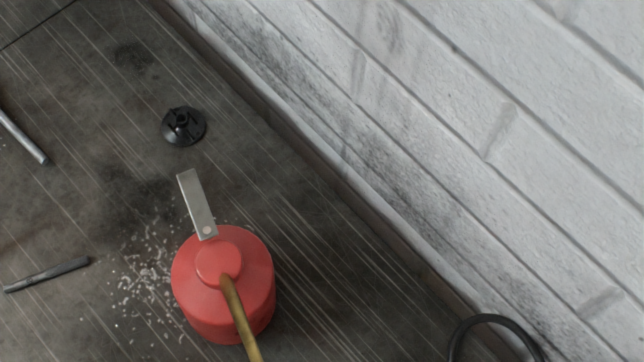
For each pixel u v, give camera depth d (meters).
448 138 0.494
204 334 0.578
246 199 0.648
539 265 0.508
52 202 0.645
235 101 0.687
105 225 0.637
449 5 0.397
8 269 0.621
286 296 0.614
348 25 0.502
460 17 0.396
